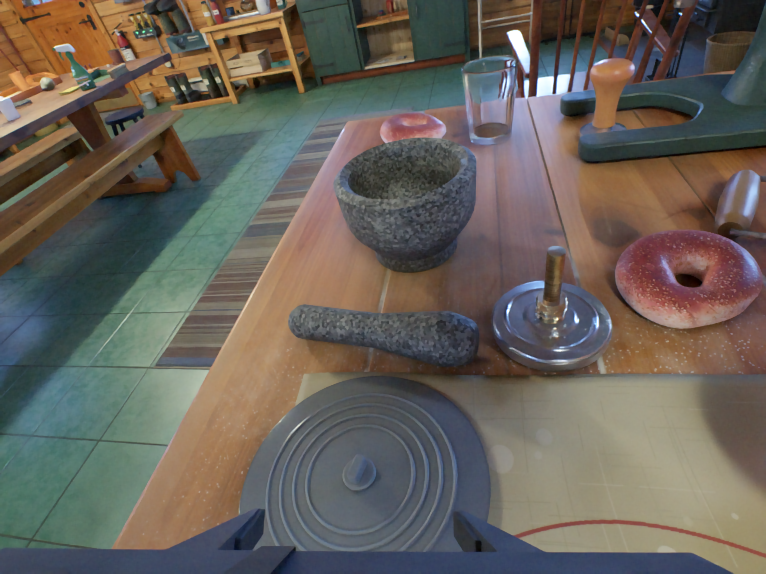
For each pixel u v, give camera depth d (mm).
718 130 426
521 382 278
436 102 3325
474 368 294
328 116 3559
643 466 225
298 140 3263
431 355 281
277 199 2555
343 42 4015
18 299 2264
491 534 129
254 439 285
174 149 2895
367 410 278
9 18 4753
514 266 365
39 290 2294
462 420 263
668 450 229
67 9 4595
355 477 234
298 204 2455
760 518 199
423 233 332
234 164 3144
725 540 195
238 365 339
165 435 1411
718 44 2581
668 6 3795
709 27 2883
